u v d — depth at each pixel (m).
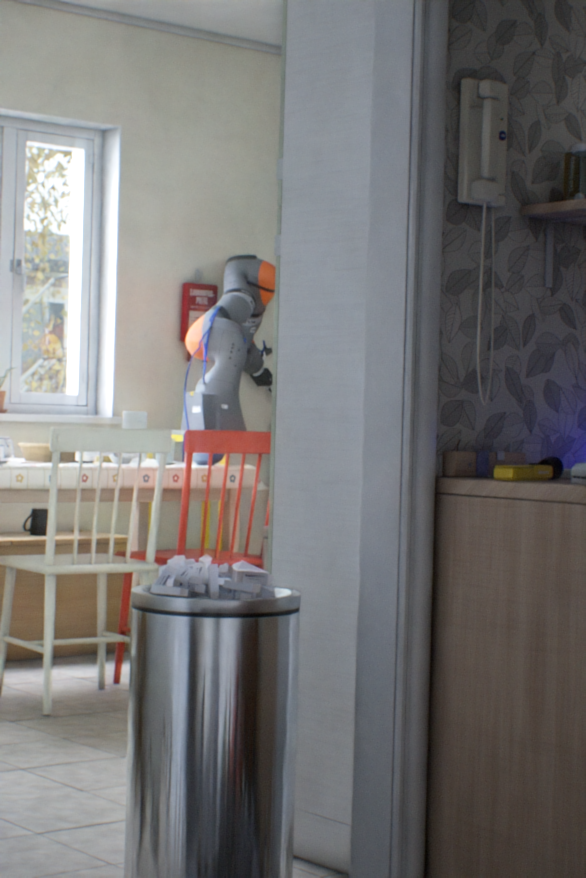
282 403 3.553
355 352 3.371
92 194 6.874
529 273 3.097
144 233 6.888
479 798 2.852
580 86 3.173
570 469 3.012
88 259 6.865
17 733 4.757
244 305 6.638
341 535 3.395
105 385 6.849
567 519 2.707
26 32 6.525
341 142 3.417
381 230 2.954
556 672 2.720
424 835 2.940
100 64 6.738
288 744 2.912
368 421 2.972
